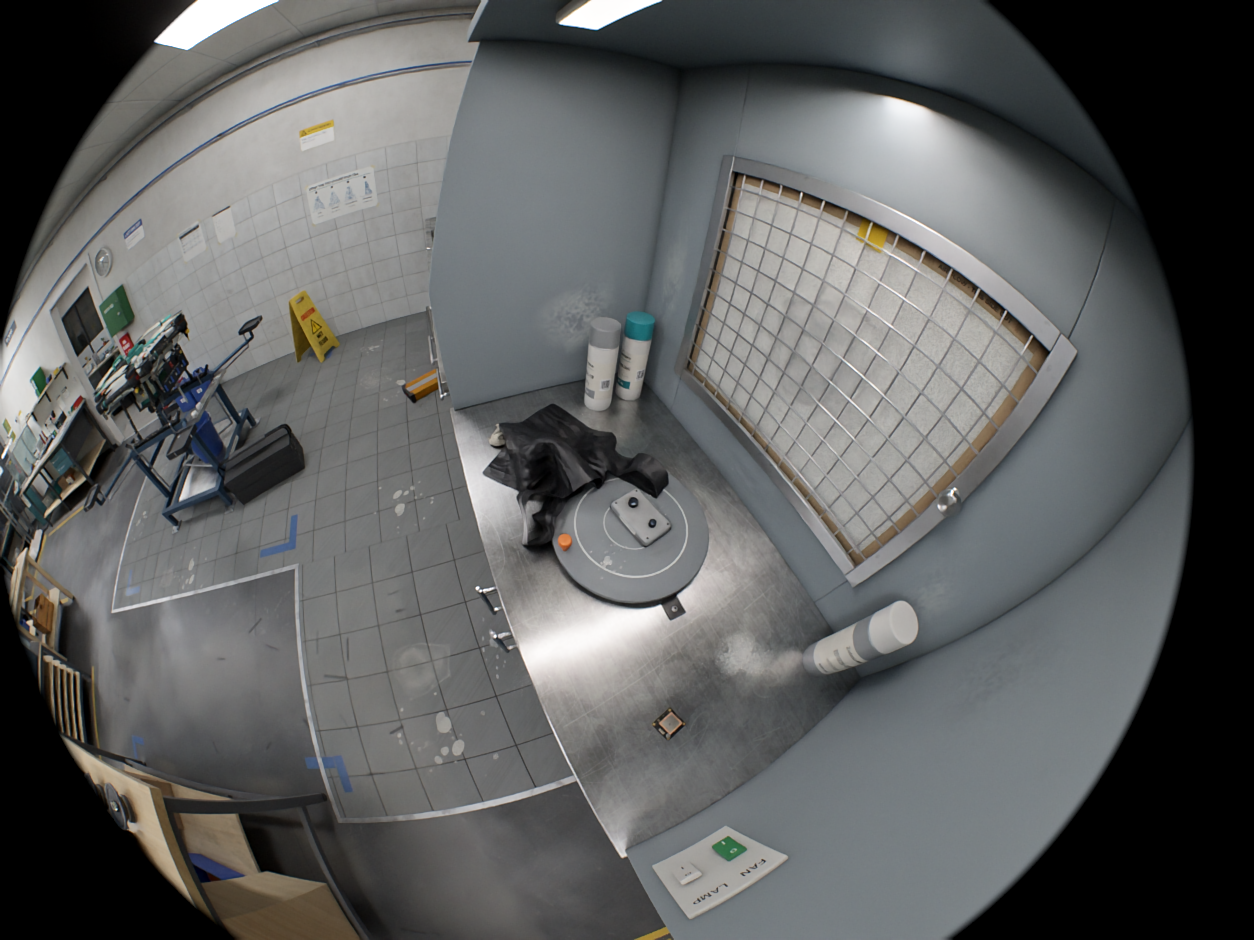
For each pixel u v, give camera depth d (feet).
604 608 1.689
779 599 1.741
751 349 1.753
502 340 2.330
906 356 0.980
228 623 3.053
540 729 3.212
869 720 0.874
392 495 5.176
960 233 0.550
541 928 1.225
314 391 6.817
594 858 2.078
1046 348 0.371
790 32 0.430
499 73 1.007
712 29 0.601
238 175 3.499
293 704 2.681
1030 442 0.511
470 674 3.568
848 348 1.196
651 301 2.518
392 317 9.174
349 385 7.005
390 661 3.484
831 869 0.251
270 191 4.478
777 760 1.101
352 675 3.229
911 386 0.995
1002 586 0.623
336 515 4.775
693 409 2.451
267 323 6.928
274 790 1.657
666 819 0.957
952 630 0.842
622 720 1.307
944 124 0.345
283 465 4.902
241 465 4.343
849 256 1.059
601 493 2.054
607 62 1.104
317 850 1.106
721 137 1.304
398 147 5.624
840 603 1.519
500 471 2.216
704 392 2.222
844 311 1.192
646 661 1.510
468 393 2.525
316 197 5.428
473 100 1.088
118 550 2.573
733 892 0.337
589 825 2.402
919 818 0.214
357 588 4.055
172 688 1.751
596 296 2.380
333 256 6.885
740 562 1.902
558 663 1.480
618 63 1.121
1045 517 0.453
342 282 7.563
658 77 1.238
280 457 4.783
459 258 1.771
